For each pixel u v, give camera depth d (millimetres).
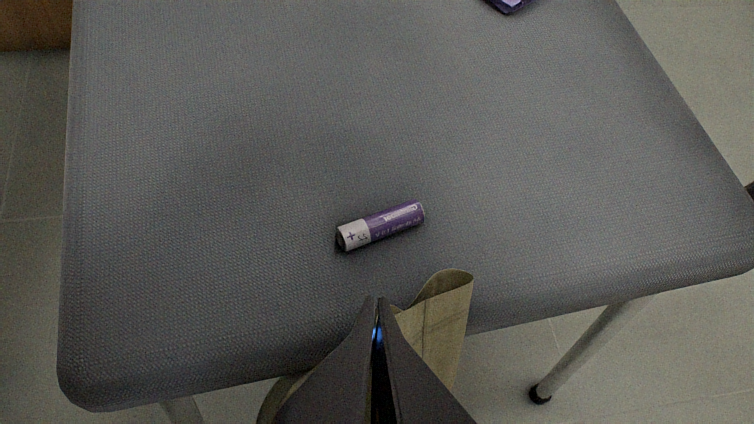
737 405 744
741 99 1060
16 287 739
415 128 337
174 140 316
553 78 371
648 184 331
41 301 732
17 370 684
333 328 269
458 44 379
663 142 350
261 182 307
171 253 280
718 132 1008
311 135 327
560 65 378
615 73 379
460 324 260
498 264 293
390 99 347
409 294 280
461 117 345
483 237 301
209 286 272
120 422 664
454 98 353
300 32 371
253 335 263
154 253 279
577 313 794
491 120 346
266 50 360
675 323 799
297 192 305
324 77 352
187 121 324
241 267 279
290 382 293
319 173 313
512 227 306
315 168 315
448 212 307
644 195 326
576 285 296
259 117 330
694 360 772
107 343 253
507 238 302
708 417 732
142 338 256
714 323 805
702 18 1181
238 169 310
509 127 344
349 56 364
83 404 252
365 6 391
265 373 271
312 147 322
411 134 334
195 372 257
